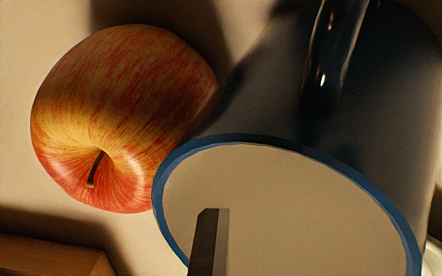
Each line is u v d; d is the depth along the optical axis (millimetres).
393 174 159
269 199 236
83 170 250
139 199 240
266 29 219
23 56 316
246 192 232
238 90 179
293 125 157
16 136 364
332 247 220
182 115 234
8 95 342
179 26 265
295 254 221
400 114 175
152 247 383
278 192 239
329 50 148
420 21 214
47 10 289
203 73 252
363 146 158
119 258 406
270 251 221
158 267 395
